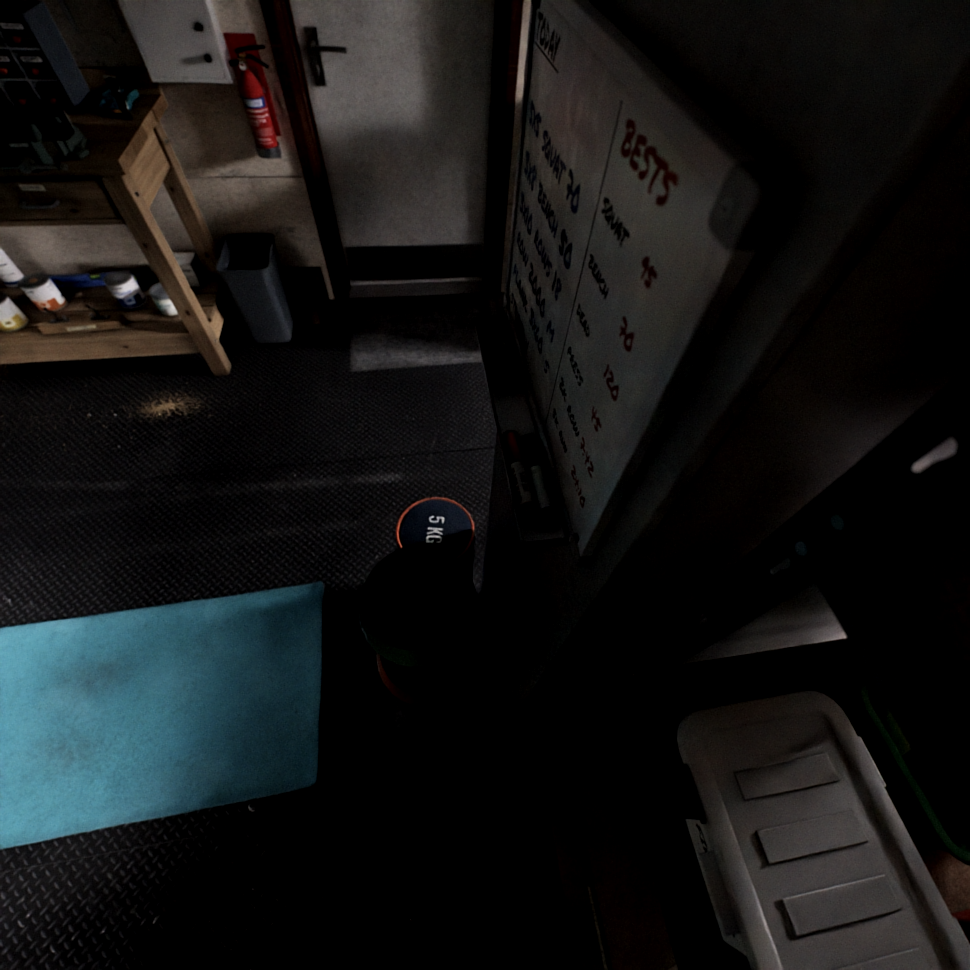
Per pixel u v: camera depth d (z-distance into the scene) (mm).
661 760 571
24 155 1272
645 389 274
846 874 418
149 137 1690
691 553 371
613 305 306
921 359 212
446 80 1921
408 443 2002
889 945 393
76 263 2182
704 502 299
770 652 654
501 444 511
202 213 2091
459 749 1369
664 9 236
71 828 1214
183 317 1900
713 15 202
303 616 1554
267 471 1880
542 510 460
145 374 2143
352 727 1386
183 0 1504
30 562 1614
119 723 1353
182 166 1936
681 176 219
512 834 1264
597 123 304
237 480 1848
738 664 642
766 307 188
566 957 1134
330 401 2113
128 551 1656
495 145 2053
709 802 440
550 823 1176
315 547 1705
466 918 1164
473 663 966
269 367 2213
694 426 246
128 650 1466
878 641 233
